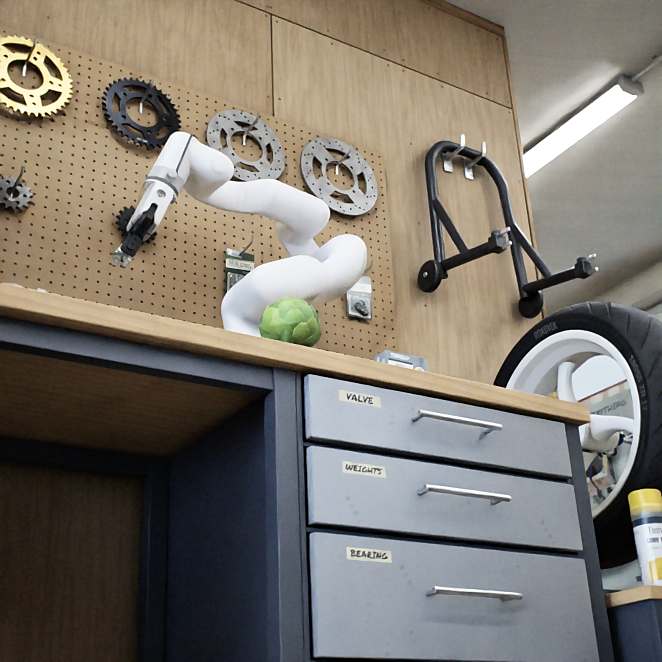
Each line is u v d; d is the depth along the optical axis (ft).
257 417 5.729
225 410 5.959
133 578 6.495
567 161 13.695
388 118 9.558
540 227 15.298
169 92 8.133
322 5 9.662
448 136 9.943
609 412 16.612
